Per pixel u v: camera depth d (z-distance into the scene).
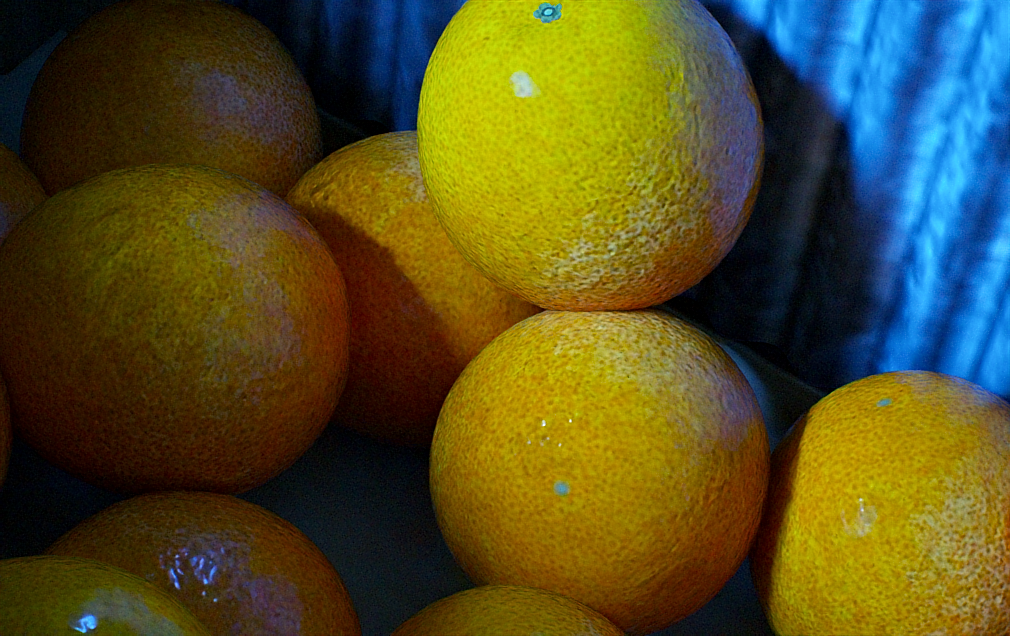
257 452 0.598
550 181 0.584
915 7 0.592
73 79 0.665
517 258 0.599
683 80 0.586
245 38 0.674
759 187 0.612
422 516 0.672
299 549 0.586
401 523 0.670
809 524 0.608
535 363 0.600
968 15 0.592
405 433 0.653
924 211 0.632
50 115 0.666
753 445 0.607
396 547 0.666
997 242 0.625
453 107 0.592
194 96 0.659
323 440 0.683
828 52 0.618
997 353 0.642
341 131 0.721
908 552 0.599
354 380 0.642
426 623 0.584
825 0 0.607
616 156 0.582
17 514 0.660
